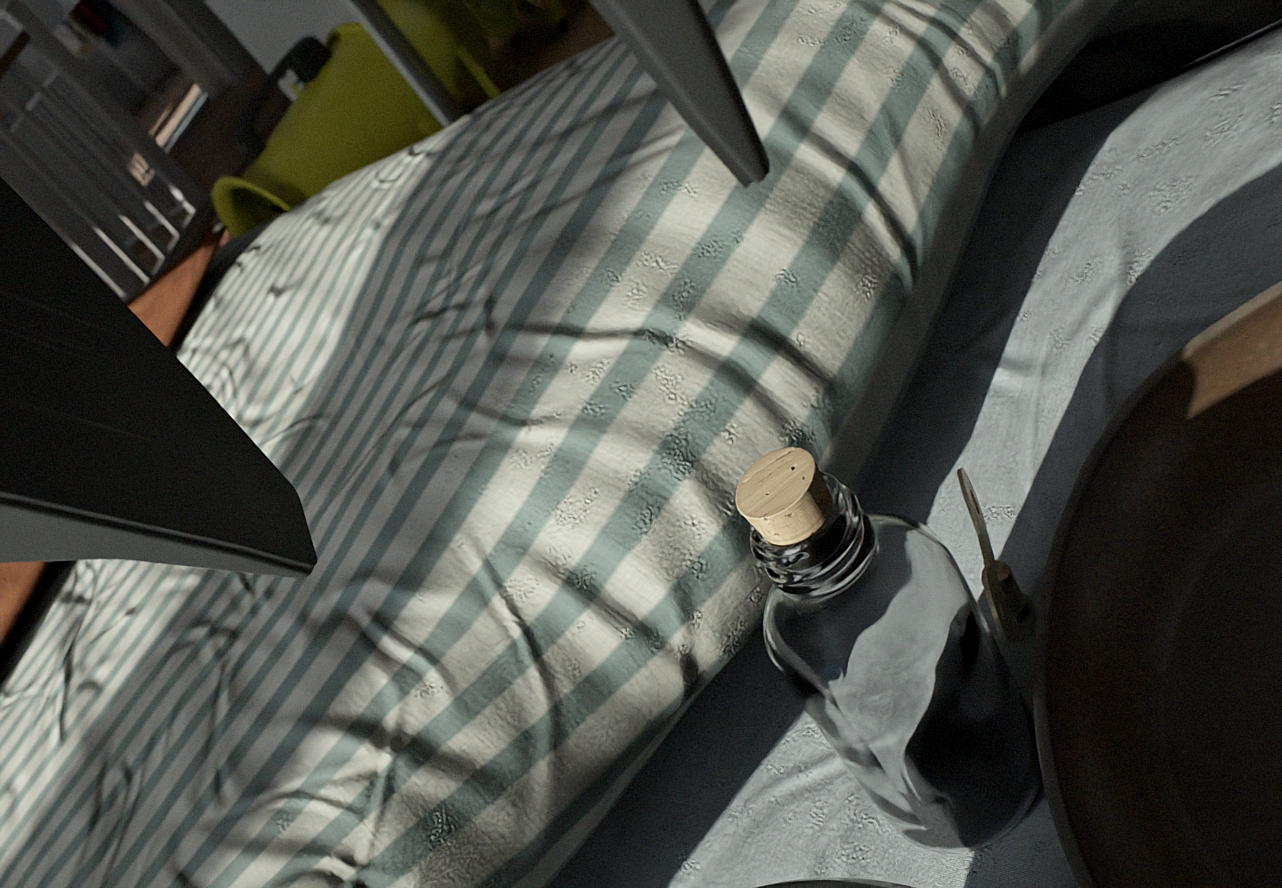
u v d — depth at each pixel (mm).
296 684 333
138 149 4209
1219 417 206
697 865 274
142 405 124
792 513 178
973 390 280
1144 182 269
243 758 334
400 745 270
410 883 239
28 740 527
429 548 309
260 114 4548
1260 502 202
